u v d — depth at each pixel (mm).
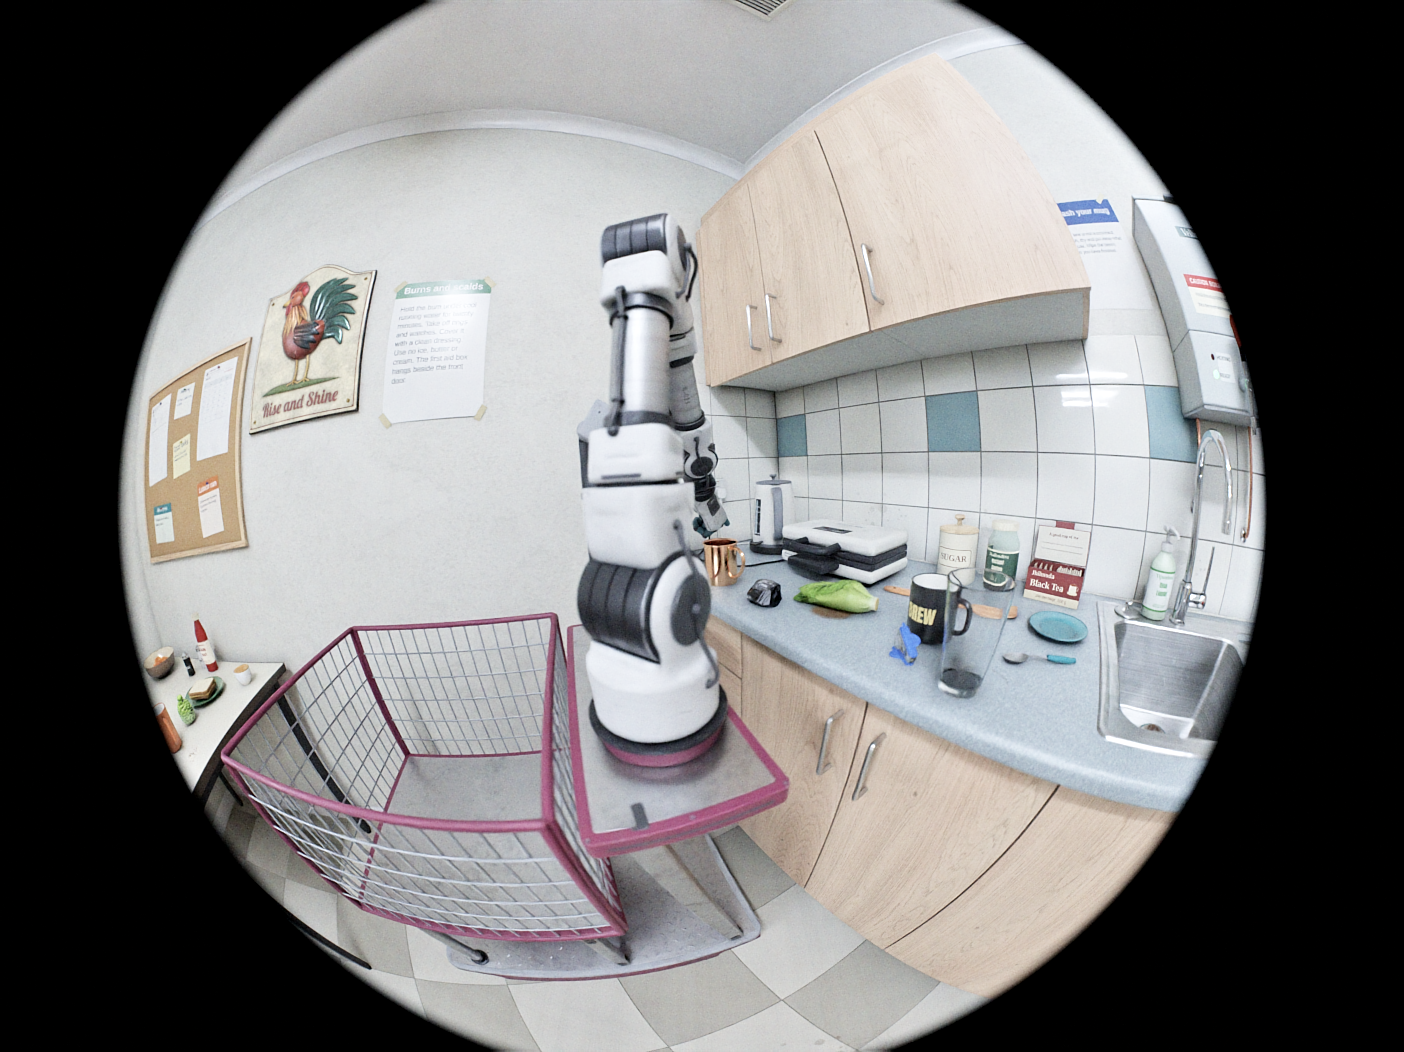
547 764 267
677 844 675
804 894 530
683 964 302
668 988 243
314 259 398
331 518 585
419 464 715
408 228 560
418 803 407
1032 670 283
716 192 1062
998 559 537
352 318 532
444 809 420
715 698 352
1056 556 459
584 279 876
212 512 295
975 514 671
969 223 317
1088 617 327
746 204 773
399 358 643
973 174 257
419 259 611
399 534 698
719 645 733
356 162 330
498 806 474
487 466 812
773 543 1037
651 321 327
